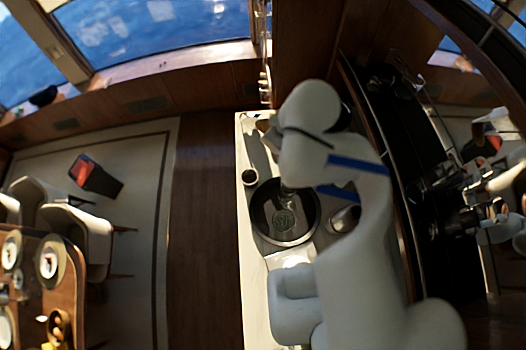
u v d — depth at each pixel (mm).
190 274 1532
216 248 1619
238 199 844
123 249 1637
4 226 1003
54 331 658
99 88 1593
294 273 428
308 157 244
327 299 165
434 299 145
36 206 1348
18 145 2201
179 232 1692
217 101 2064
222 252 1602
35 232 979
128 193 1884
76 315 759
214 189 1849
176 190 1867
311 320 305
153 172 1968
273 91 949
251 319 638
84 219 1071
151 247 1641
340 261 168
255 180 872
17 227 998
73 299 799
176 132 2166
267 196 837
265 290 683
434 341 104
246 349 587
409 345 110
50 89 1615
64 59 1416
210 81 1801
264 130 566
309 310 321
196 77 1738
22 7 821
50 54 1302
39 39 1133
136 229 1677
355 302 143
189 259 1587
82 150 2192
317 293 397
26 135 2034
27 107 1747
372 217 196
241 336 1297
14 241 933
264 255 740
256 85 1892
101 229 1210
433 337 107
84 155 1603
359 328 130
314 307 326
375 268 155
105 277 1165
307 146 246
